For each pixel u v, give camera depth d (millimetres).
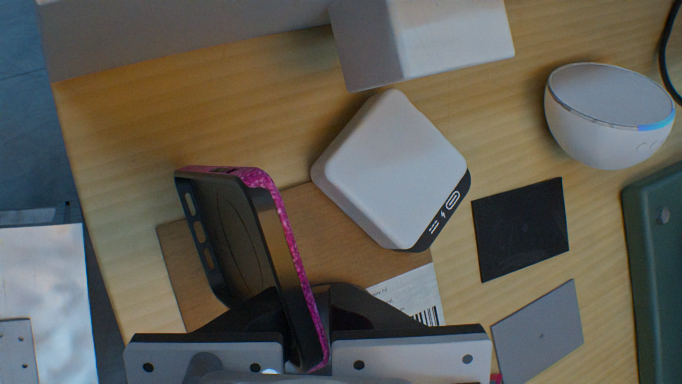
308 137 368
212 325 191
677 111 529
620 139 383
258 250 243
